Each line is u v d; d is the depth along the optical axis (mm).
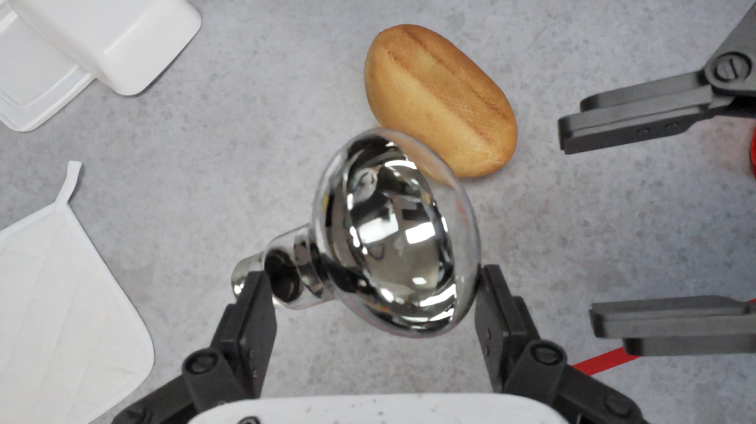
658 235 426
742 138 434
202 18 483
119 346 432
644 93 146
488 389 415
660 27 454
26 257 450
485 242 434
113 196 461
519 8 465
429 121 378
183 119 469
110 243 455
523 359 138
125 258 452
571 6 462
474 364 419
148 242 453
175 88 474
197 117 468
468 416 113
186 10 457
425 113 377
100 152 469
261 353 167
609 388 135
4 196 468
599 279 423
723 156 432
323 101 463
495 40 462
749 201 425
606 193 434
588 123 144
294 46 473
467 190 442
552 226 432
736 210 425
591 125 143
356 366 424
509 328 146
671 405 405
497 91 385
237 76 472
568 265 426
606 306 155
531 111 449
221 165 459
